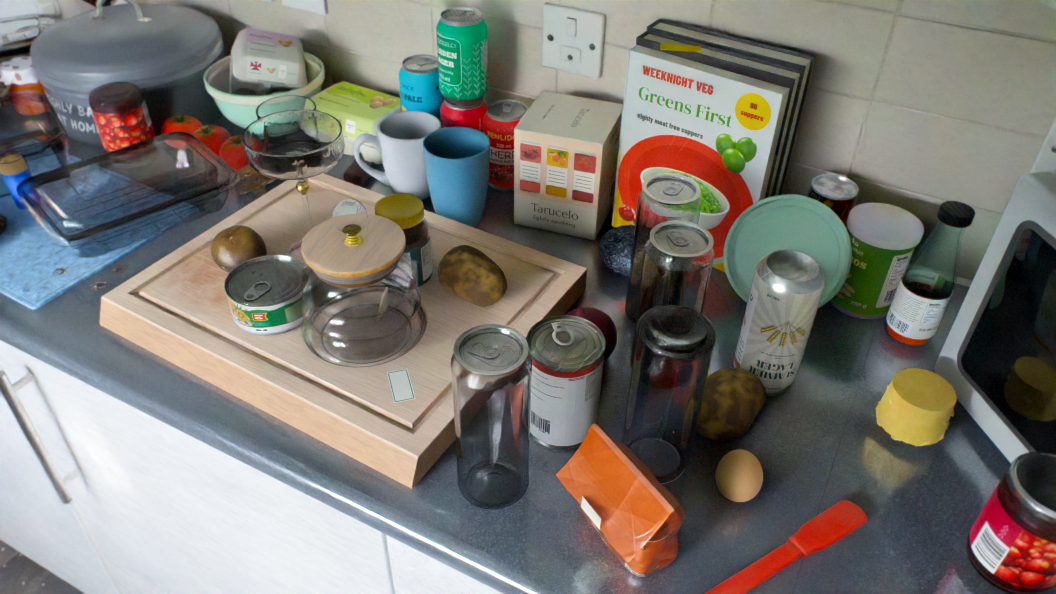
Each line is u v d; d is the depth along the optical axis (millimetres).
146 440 952
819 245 928
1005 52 852
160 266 961
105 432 1001
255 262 903
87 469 1111
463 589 779
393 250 786
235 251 931
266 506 893
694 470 780
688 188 855
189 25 1268
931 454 800
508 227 1091
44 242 1044
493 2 1110
